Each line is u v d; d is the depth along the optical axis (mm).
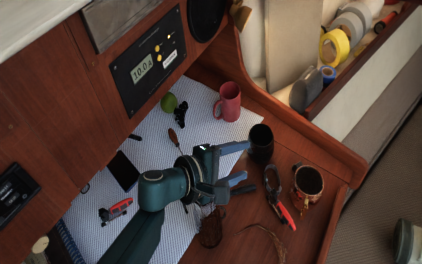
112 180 847
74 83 464
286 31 842
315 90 838
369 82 1059
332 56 1003
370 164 1152
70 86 459
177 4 627
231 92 938
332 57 1000
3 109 376
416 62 1256
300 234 678
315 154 813
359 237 986
